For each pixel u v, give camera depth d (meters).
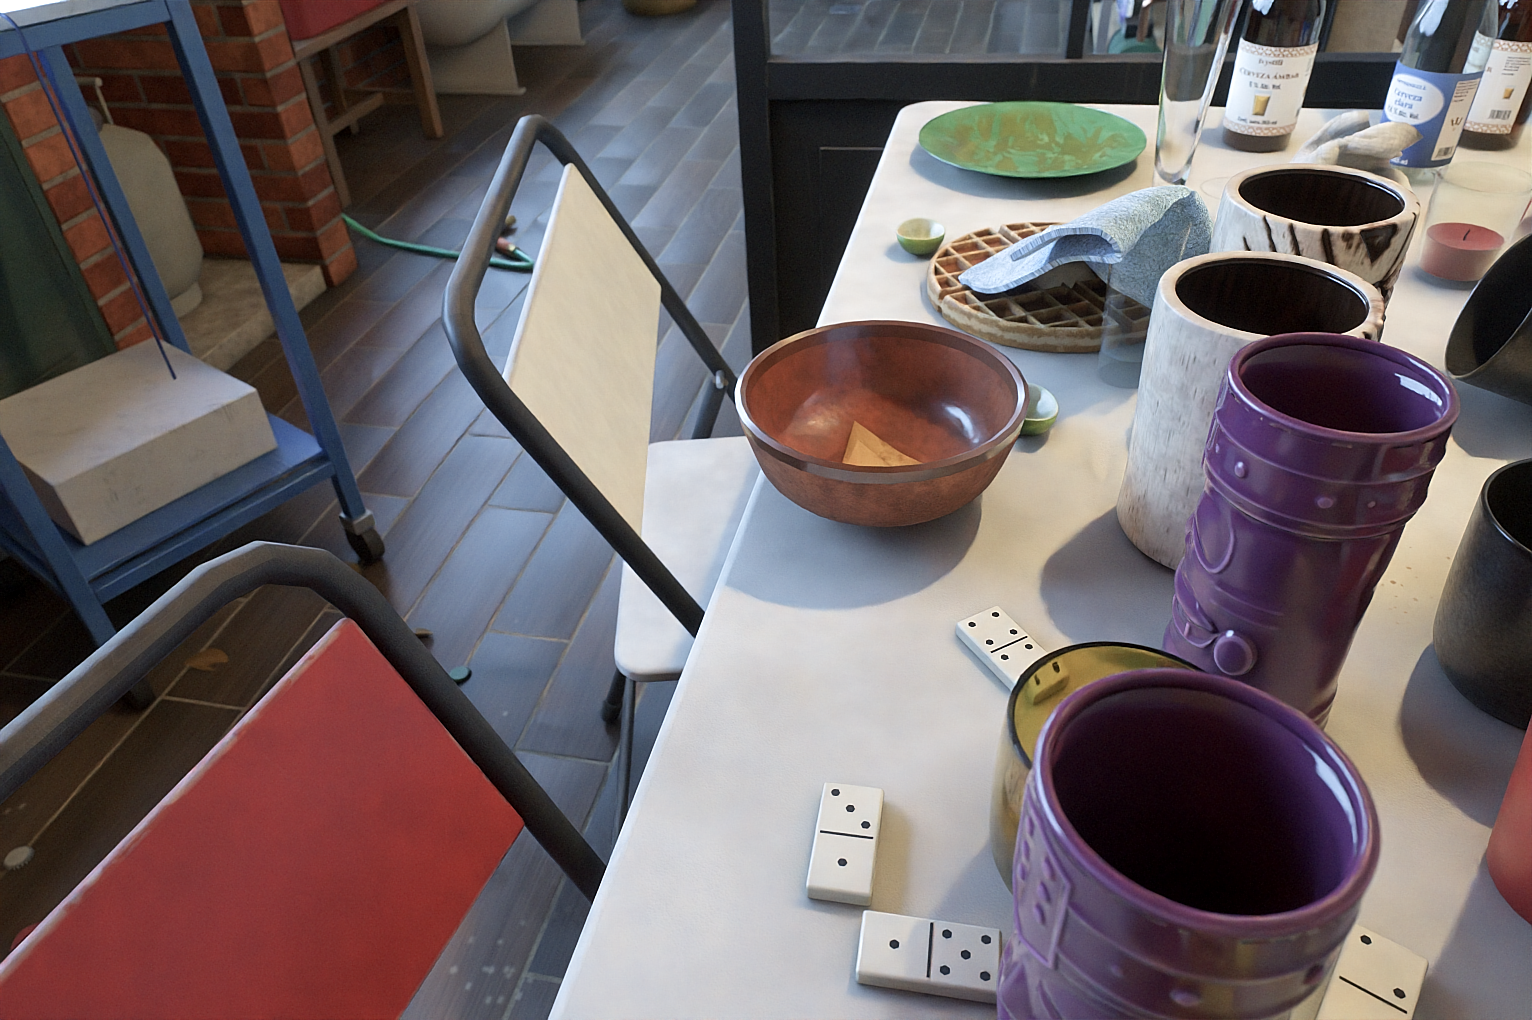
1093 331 0.682
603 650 1.547
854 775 0.432
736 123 3.396
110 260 1.912
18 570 1.753
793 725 0.454
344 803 0.487
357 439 2.022
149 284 1.703
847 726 0.453
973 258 0.779
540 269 0.813
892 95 1.460
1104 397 0.648
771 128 1.530
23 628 1.640
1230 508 0.376
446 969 1.168
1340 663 0.405
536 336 0.748
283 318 1.459
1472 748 0.430
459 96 3.756
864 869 0.389
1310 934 0.207
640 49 4.149
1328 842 0.241
